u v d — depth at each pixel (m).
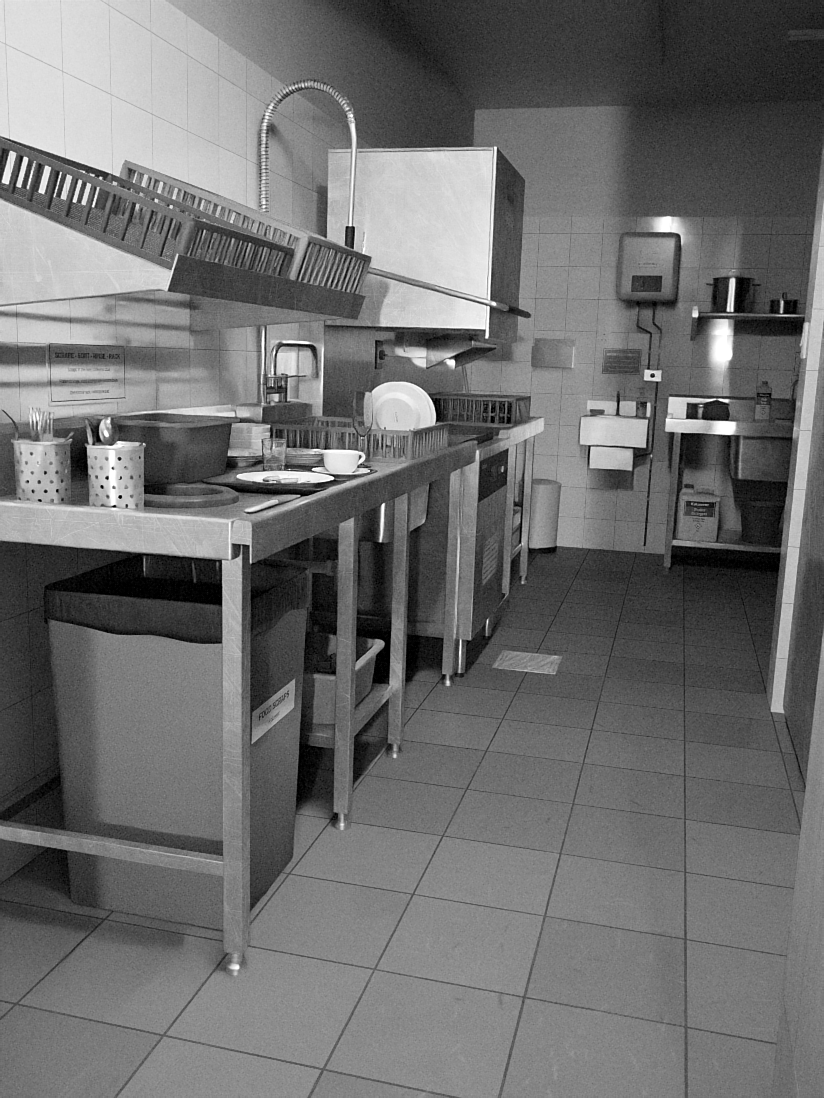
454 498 3.630
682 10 4.478
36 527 1.850
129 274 1.804
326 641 2.993
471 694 3.677
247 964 2.008
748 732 3.388
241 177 3.192
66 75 2.278
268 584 2.353
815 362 3.365
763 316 5.833
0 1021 1.814
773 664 3.635
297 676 2.319
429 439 3.274
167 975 1.964
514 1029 1.840
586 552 6.529
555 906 2.261
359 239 3.640
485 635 4.392
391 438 3.092
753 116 5.988
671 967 2.046
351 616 2.482
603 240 6.318
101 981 1.938
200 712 2.023
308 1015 1.859
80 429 2.390
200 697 2.015
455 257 3.566
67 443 1.960
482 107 6.314
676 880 2.394
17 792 2.216
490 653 4.200
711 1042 1.823
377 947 2.081
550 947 2.102
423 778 2.926
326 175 3.920
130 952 2.034
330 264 2.500
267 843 2.248
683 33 4.785
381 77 4.491
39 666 2.355
